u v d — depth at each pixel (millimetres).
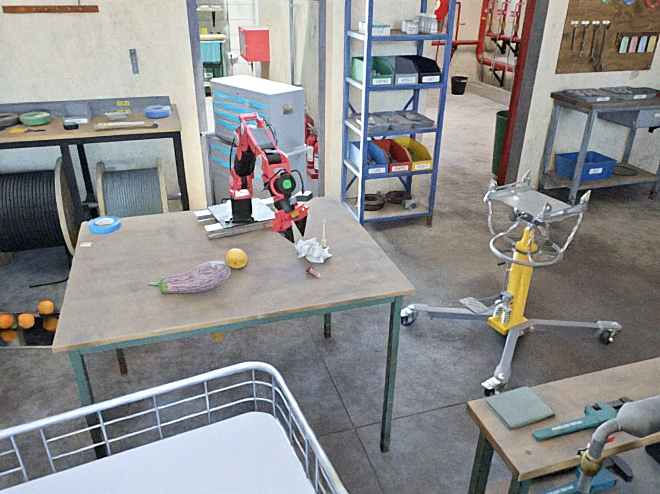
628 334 2849
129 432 2205
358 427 2247
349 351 2693
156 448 1378
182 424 2247
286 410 2326
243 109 3210
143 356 2638
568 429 1485
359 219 3804
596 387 1666
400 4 3656
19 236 3044
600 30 4197
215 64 8050
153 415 2290
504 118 4774
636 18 4247
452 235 3899
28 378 2487
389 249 3690
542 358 2662
